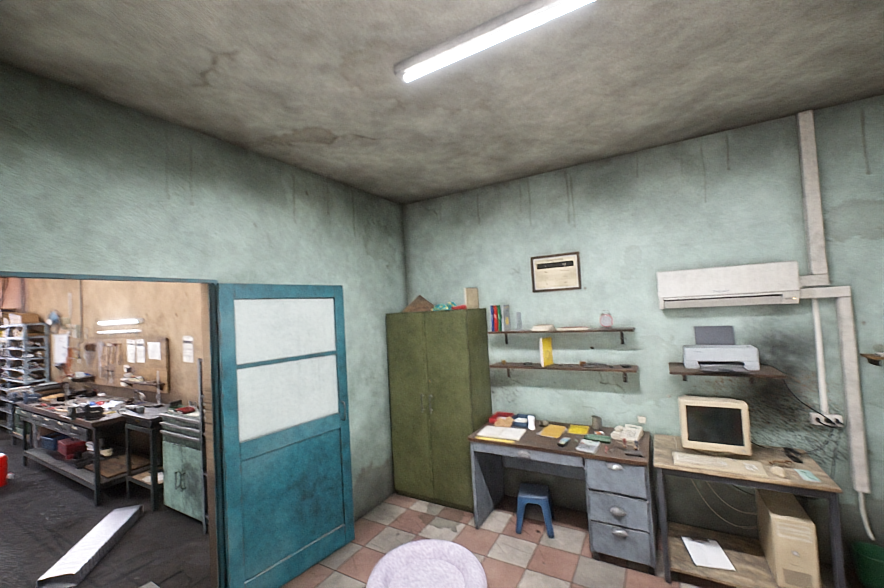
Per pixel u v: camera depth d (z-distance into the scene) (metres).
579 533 2.924
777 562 2.156
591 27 1.625
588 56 1.817
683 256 2.864
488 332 3.436
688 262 2.848
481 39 1.593
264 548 2.451
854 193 2.400
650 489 2.482
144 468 4.196
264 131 2.368
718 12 1.579
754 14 1.602
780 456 2.392
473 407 3.297
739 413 2.338
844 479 2.420
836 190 2.441
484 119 2.372
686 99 2.266
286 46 1.637
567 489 3.294
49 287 6.611
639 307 3.014
